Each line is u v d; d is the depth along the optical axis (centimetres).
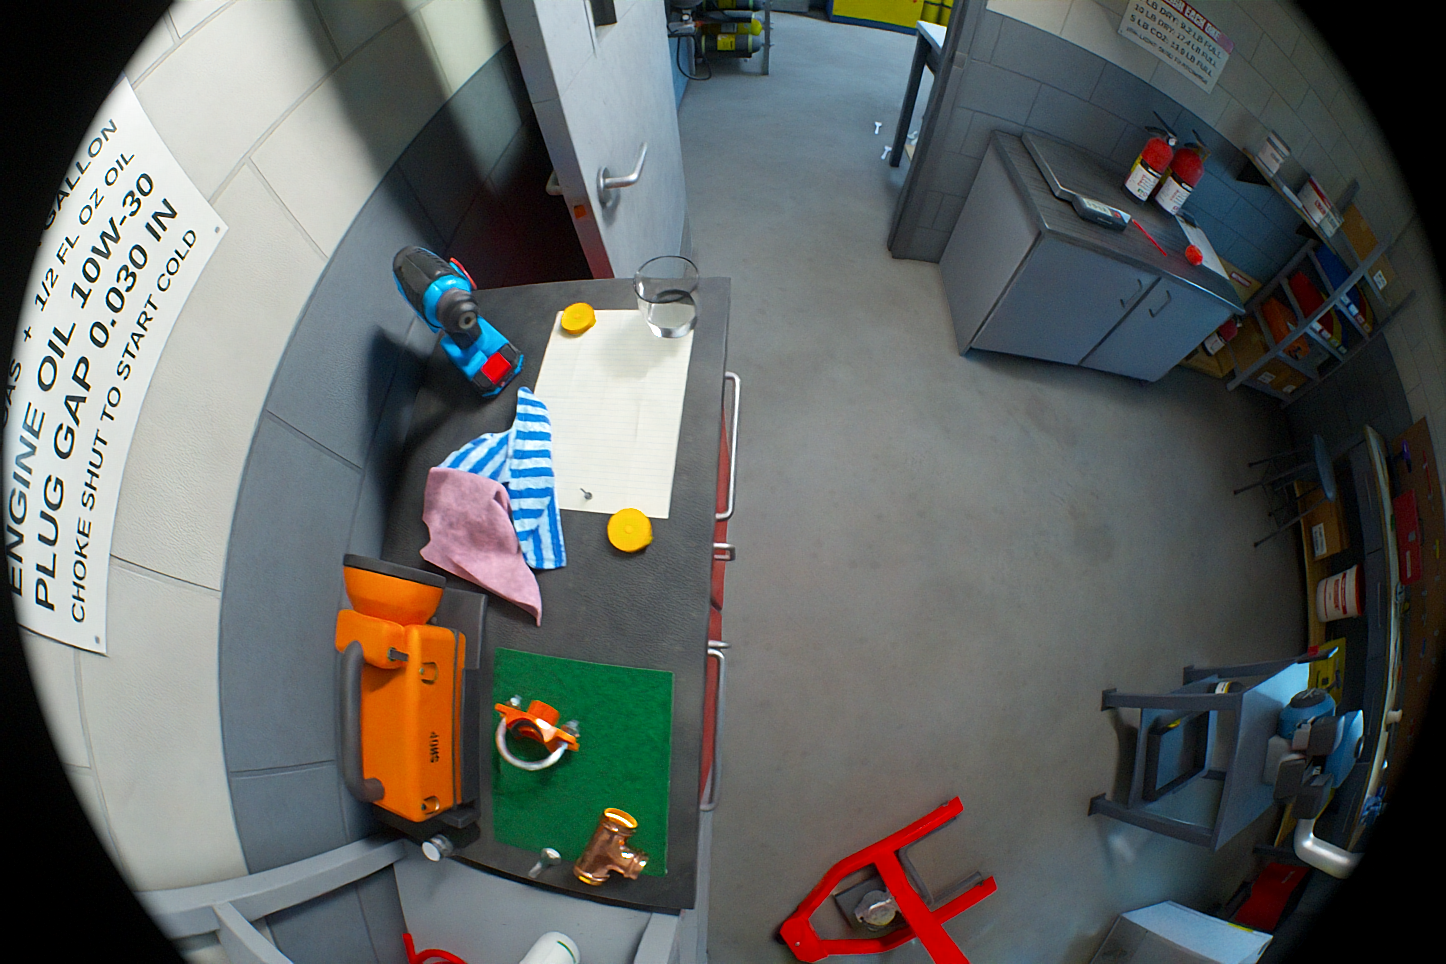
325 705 39.7
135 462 15.1
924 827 111.2
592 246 76.6
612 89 65.7
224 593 26.6
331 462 45.5
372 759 34.8
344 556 38.6
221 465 27.2
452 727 43.8
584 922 41.0
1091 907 93.7
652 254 115.4
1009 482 155.9
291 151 26.6
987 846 112.9
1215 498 150.3
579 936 40.0
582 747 47.1
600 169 67.1
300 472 39.8
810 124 228.4
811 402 166.7
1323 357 113.1
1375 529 58.9
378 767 34.6
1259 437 160.9
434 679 41.4
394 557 54.8
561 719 48.2
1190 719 95.8
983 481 156.2
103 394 10.1
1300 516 106.9
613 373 62.9
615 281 68.4
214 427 25.9
